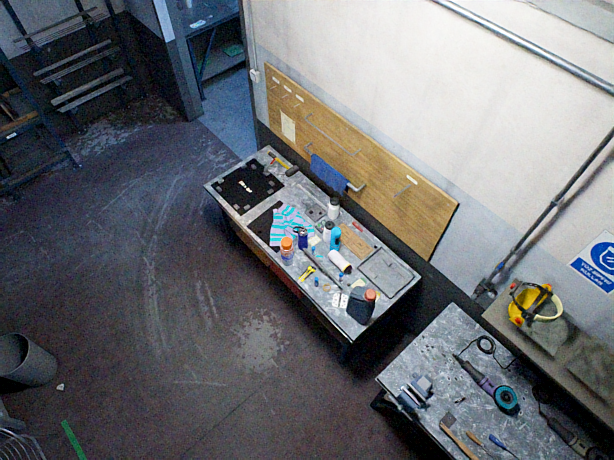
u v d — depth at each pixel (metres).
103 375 3.188
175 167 4.341
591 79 1.228
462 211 2.095
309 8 2.095
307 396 3.109
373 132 2.281
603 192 1.461
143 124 4.694
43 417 3.017
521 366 2.381
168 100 4.859
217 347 3.311
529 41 1.317
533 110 1.491
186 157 4.417
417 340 2.468
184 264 3.718
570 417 2.228
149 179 4.254
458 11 1.432
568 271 1.787
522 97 1.495
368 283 2.682
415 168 2.184
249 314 3.463
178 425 2.997
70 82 4.282
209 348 3.307
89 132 4.628
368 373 3.201
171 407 3.064
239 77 5.144
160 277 3.648
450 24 1.548
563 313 1.952
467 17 1.419
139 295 3.554
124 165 4.358
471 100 1.673
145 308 3.490
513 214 1.847
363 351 3.294
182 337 3.355
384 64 1.926
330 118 2.486
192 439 2.947
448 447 2.154
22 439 2.387
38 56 3.827
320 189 3.100
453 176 2.002
